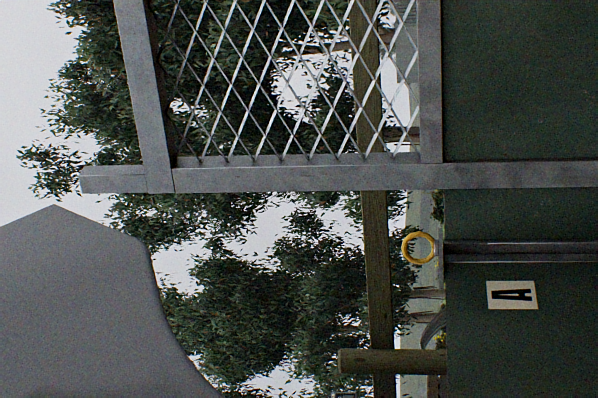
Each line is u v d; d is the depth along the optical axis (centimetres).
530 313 123.8
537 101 125.4
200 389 7.1
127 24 126.7
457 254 136.5
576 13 119.1
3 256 10.4
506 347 118.5
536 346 118.1
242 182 136.2
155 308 8.3
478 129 128.3
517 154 129.4
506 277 130.9
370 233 330.8
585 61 121.9
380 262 336.0
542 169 129.3
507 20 120.6
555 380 112.6
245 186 136.5
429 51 123.3
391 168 132.1
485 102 126.4
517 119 126.9
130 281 9.0
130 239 10.0
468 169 130.7
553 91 124.4
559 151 128.4
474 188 132.0
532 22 120.4
